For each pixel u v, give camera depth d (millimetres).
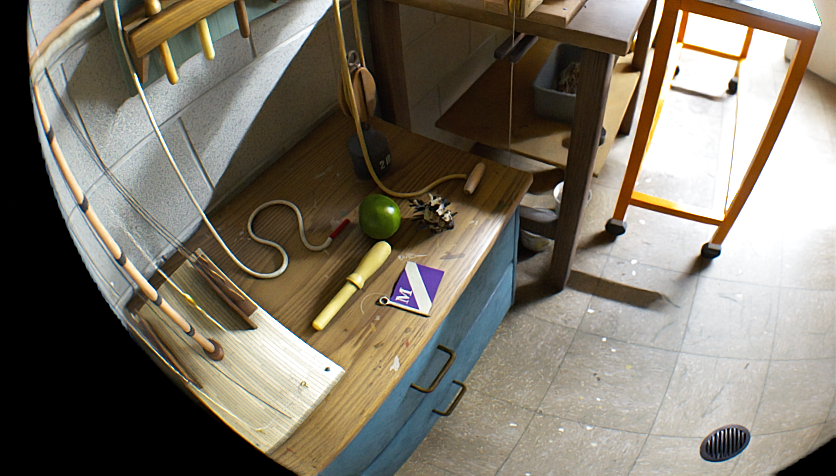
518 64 1688
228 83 640
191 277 437
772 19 895
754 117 1961
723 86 2197
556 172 1631
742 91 1789
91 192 313
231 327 389
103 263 280
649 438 674
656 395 812
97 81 357
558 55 1608
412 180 771
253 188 680
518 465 605
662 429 698
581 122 866
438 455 609
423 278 582
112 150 382
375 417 404
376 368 425
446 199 686
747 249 1274
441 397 665
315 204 681
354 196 716
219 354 326
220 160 631
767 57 2494
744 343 931
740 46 2601
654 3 1560
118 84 402
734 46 2596
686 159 1708
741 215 1421
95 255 263
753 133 1852
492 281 806
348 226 653
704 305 1087
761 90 2171
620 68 1702
